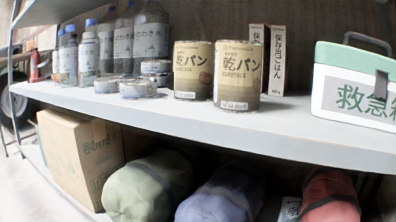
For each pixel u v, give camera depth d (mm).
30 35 1527
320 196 391
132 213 473
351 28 489
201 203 465
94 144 575
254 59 299
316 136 237
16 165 900
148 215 478
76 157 529
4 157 942
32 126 1581
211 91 399
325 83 293
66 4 700
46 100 517
